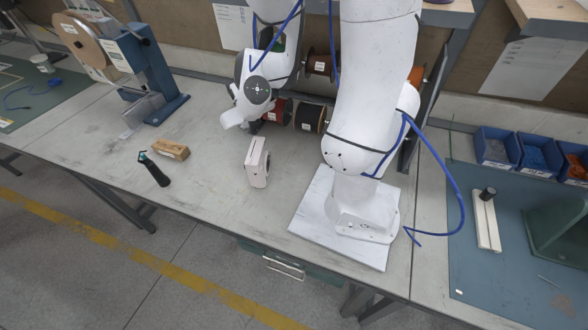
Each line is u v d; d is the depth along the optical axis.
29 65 1.403
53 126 1.031
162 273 1.477
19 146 0.954
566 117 0.817
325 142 0.407
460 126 0.954
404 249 0.645
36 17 1.522
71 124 1.036
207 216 0.726
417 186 0.779
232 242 1.595
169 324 1.303
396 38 0.309
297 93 1.137
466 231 0.671
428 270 0.609
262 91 0.586
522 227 0.674
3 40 1.667
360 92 0.361
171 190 0.793
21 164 2.114
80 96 1.179
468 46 0.801
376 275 0.604
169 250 1.571
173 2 1.085
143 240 1.621
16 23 1.283
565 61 0.737
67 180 1.981
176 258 1.536
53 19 0.865
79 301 1.389
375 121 0.368
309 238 0.660
